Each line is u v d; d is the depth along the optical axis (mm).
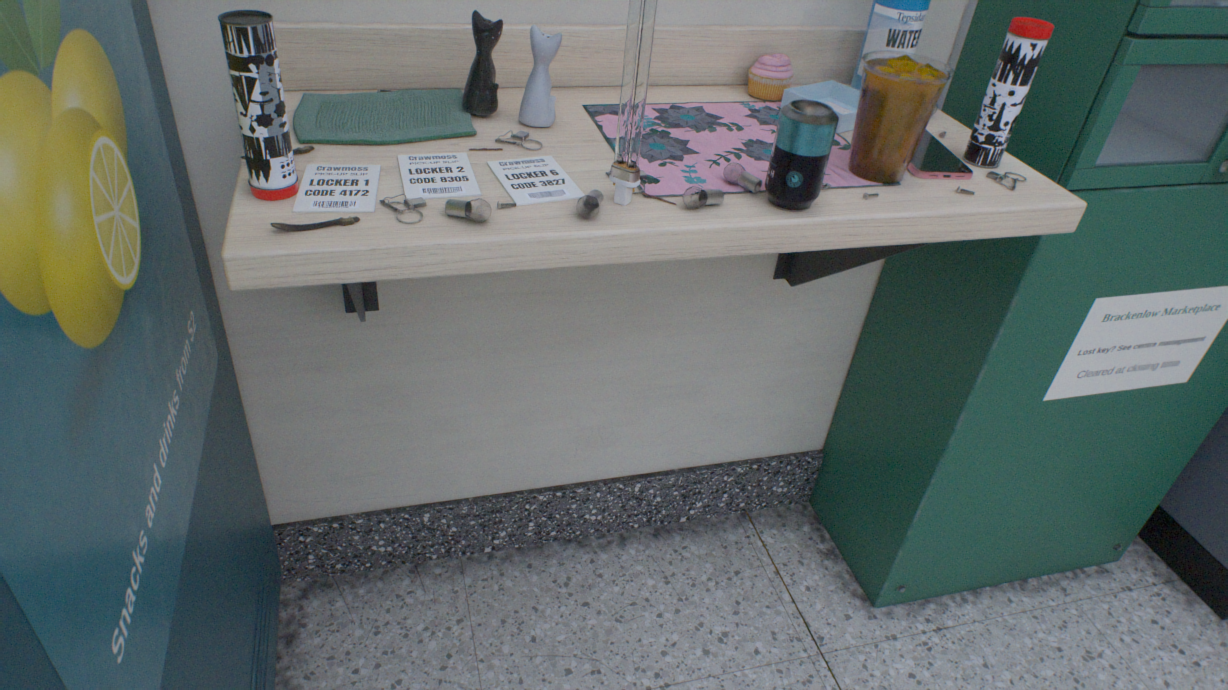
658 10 1096
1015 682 1490
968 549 1550
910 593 1593
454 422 1436
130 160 778
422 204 792
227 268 706
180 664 789
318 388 1319
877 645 1531
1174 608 1654
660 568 1639
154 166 862
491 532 1606
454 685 1403
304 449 1386
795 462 1719
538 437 1510
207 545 940
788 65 1103
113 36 761
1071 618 1615
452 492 1538
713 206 843
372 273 744
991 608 1620
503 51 1054
